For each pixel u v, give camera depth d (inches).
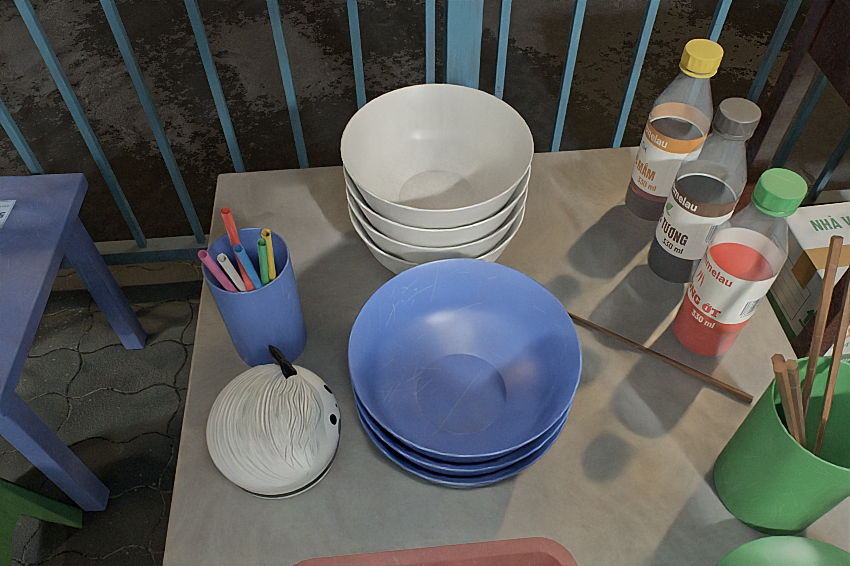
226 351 25.29
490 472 19.80
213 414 20.69
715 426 23.34
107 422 55.51
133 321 57.81
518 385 21.68
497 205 23.01
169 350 59.76
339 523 21.35
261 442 19.72
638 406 23.82
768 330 25.76
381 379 21.28
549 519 21.40
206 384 24.43
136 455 53.74
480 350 22.63
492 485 22.09
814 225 51.52
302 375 21.30
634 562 20.59
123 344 59.14
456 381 22.05
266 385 20.65
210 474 22.35
